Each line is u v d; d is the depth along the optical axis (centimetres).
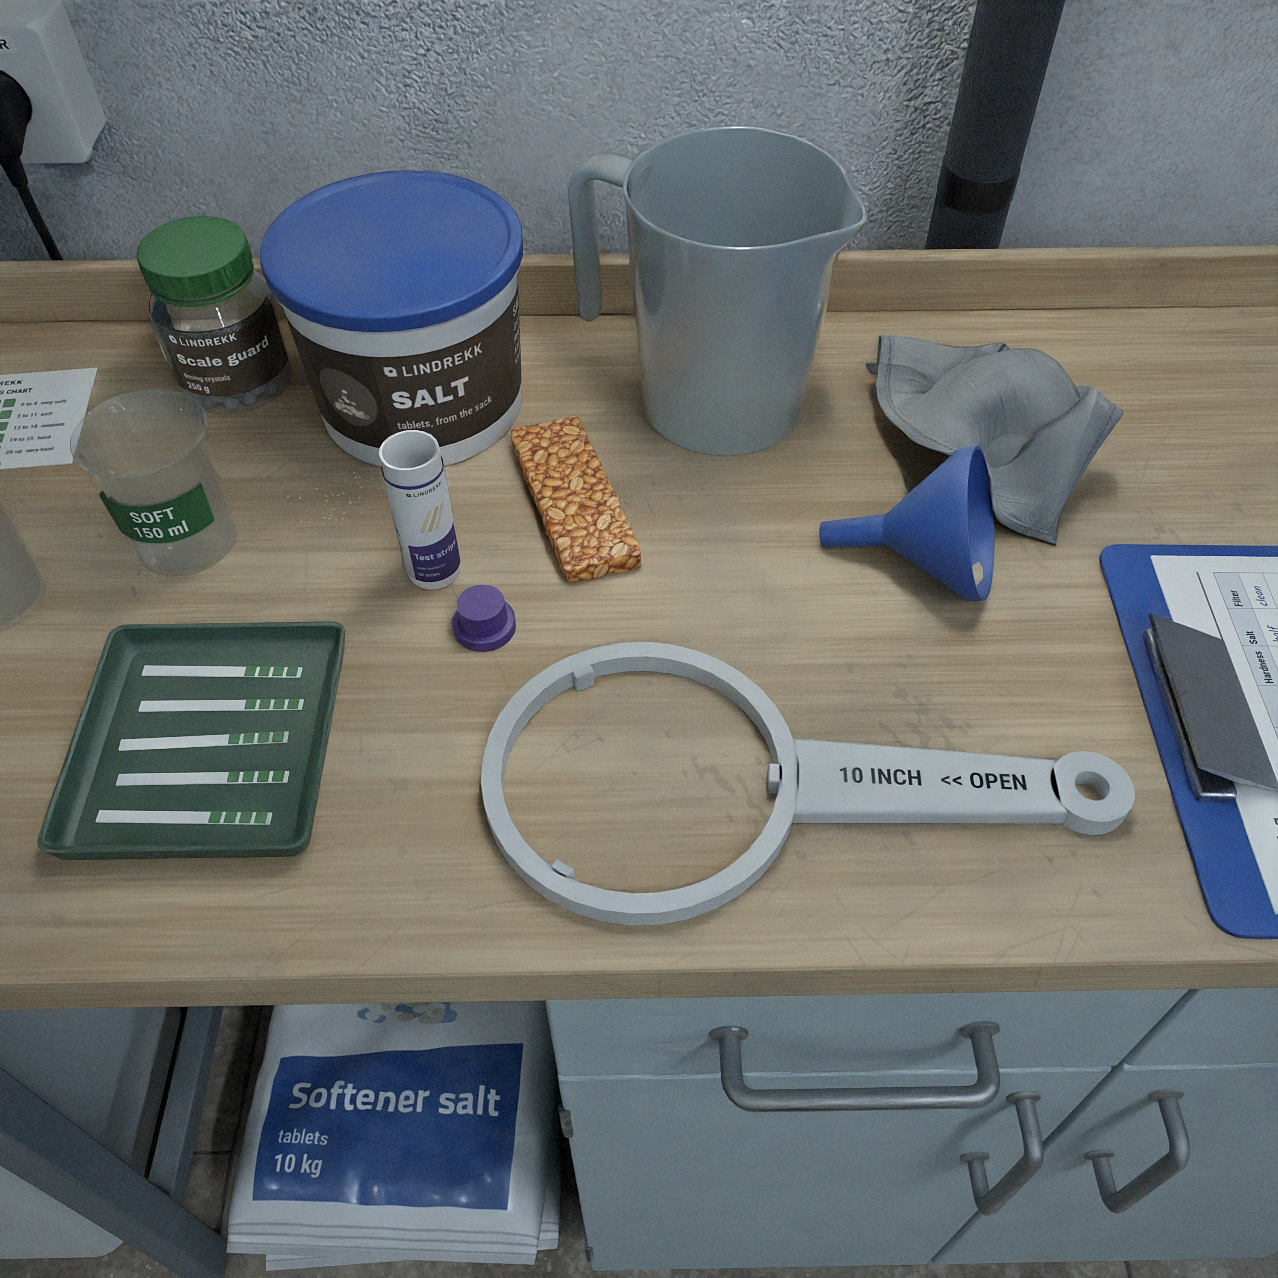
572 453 66.8
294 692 57.5
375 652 59.6
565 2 70.0
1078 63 73.4
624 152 77.5
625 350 75.0
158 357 74.7
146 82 73.3
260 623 58.7
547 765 55.3
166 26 70.7
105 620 61.0
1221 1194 87.6
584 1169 79.0
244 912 50.6
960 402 63.1
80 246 82.3
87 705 55.6
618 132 76.4
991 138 70.1
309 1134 105.6
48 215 80.4
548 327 76.5
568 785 54.6
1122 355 74.5
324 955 49.4
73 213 80.3
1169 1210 91.4
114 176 78.2
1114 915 50.4
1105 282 75.9
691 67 73.1
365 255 62.1
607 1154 76.2
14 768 55.3
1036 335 75.8
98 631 60.5
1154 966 49.3
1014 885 51.3
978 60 67.5
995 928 50.0
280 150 77.0
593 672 57.4
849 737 56.2
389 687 58.2
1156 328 76.2
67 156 72.3
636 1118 70.1
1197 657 56.9
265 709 56.8
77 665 59.1
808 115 75.7
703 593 62.0
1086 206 81.2
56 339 75.9
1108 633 60.2
